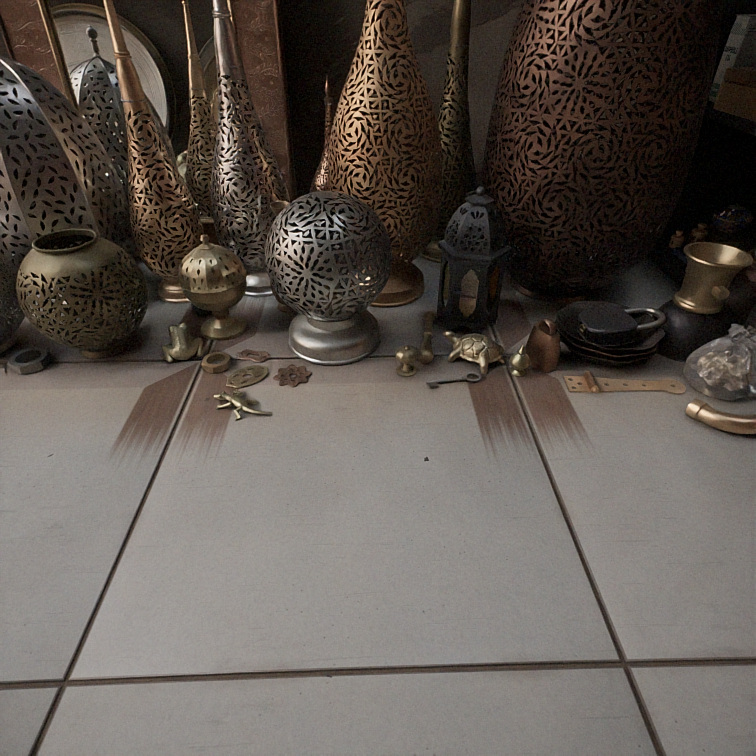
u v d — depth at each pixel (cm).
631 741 33.7
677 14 55.2
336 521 47.5
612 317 67.2
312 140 89.6
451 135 81.1
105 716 34.9
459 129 80.8
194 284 66.2
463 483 51.1
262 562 44.1
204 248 66.6
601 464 53.2
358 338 67.3
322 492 50.3
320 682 36.5
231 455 54.3
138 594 41.9
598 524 47.2
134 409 60.3
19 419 59.0
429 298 82.0
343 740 33.7
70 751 33.4
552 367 65.7
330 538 46.0
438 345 71.1
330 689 36.2
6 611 40.9
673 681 36.6
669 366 67.0
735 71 70.0
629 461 53.5
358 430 57.4
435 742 33.6
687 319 66.5
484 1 78.7
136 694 36.0
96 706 35.4
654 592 41.9
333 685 36.4
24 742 33.8
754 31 71.7
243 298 82.1
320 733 34.1
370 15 61.4
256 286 81.6
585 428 57.6
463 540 45.8
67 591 42.2
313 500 49.5
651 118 59.5
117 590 42.2
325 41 81.1
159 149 69.8
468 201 65.4
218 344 71.4
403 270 79.3
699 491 50.3
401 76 63.0
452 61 83.2
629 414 59.5
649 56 56.5
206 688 36.3
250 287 81.7
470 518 47.7
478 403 61.1
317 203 58.5
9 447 55.4
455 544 45.5
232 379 64.6
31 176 65.6
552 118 61.9
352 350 66.8
